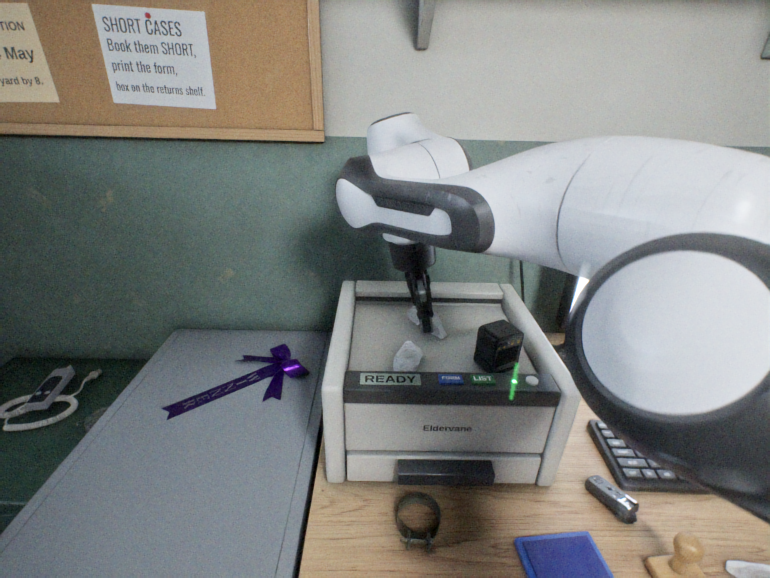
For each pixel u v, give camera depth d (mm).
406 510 590
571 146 299
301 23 720
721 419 138
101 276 966
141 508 594
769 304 138
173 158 840
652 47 749
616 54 754
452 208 340
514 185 313
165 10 710
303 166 848
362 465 597
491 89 781
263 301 997
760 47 749
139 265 952
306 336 1012
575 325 191
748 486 142
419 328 725
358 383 546
